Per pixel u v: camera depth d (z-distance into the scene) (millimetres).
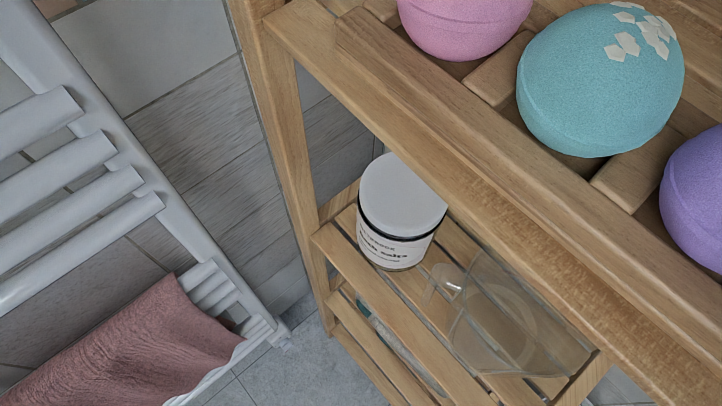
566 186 174
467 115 187
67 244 352
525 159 178
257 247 794
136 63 367
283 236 838
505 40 191
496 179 191
